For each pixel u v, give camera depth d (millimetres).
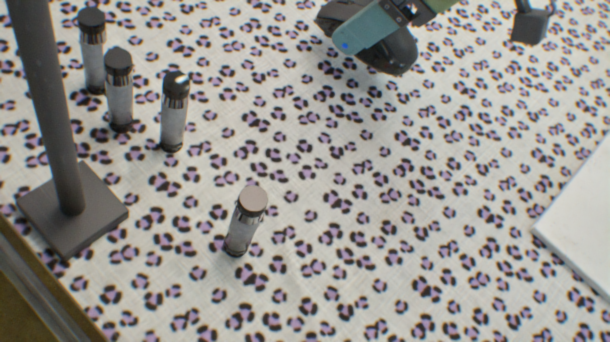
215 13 581
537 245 531
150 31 550
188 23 566
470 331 473
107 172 467
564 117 625
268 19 594
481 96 611
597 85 664
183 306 428
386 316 462
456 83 612
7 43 505
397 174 534
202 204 473
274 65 565
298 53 580
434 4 446
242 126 520
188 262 446
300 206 493
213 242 458
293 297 451
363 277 474
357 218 501
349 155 532
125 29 544
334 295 460
